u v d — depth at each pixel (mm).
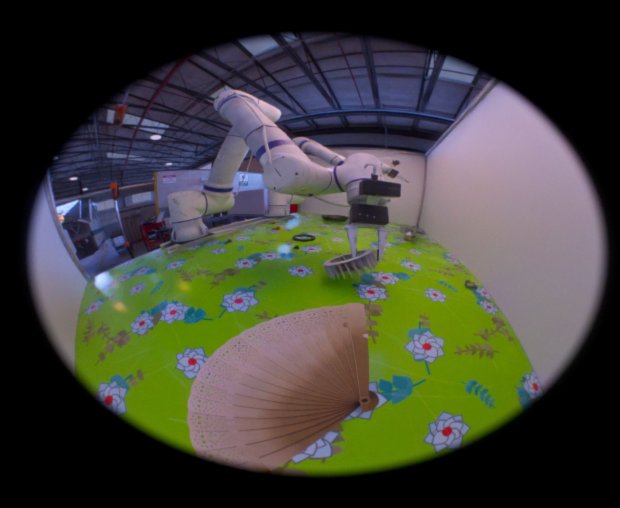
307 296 293
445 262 476
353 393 86
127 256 1855
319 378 113
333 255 503
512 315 130
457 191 512
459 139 308
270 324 213
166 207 2325
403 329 199
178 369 82
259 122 193
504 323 135
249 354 145
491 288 248
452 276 368
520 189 124
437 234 800
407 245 658
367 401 69
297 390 94
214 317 206
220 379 91
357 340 173
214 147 3785
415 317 224
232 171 509
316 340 179
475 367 77
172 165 5514
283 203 1131
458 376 75
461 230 503
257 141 215
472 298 250
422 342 163
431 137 2499
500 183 196
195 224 537
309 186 277
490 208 282
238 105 161
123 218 2219
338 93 1475
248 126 196
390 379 107
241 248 535
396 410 54
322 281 350
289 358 145
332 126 3497
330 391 92
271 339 178
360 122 2969
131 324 113
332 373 120
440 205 762
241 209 2796
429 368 109
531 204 104
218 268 377
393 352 155
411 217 1299
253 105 186
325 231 826
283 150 221
